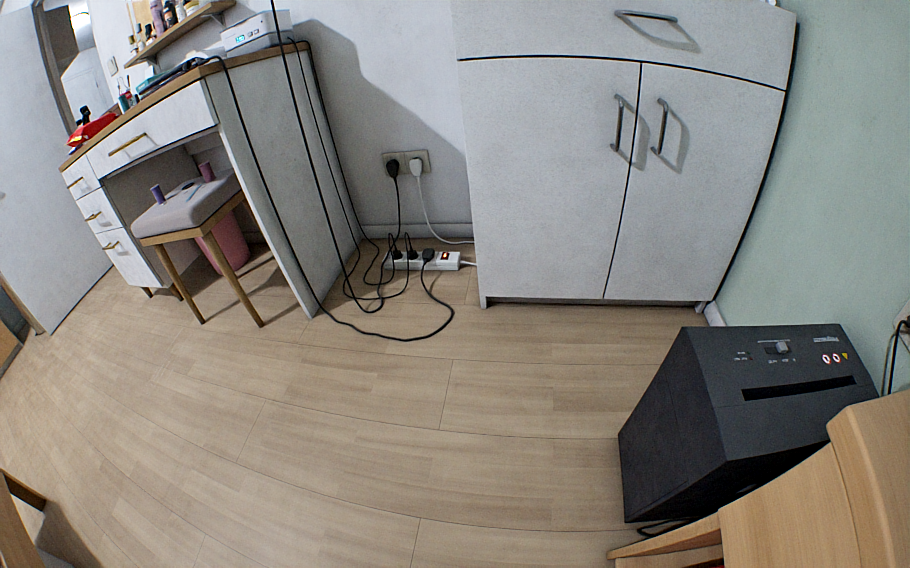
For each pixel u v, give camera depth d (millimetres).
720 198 574
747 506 141
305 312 955
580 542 463
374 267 1136
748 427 253
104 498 477
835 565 55
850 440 73
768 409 260
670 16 355
